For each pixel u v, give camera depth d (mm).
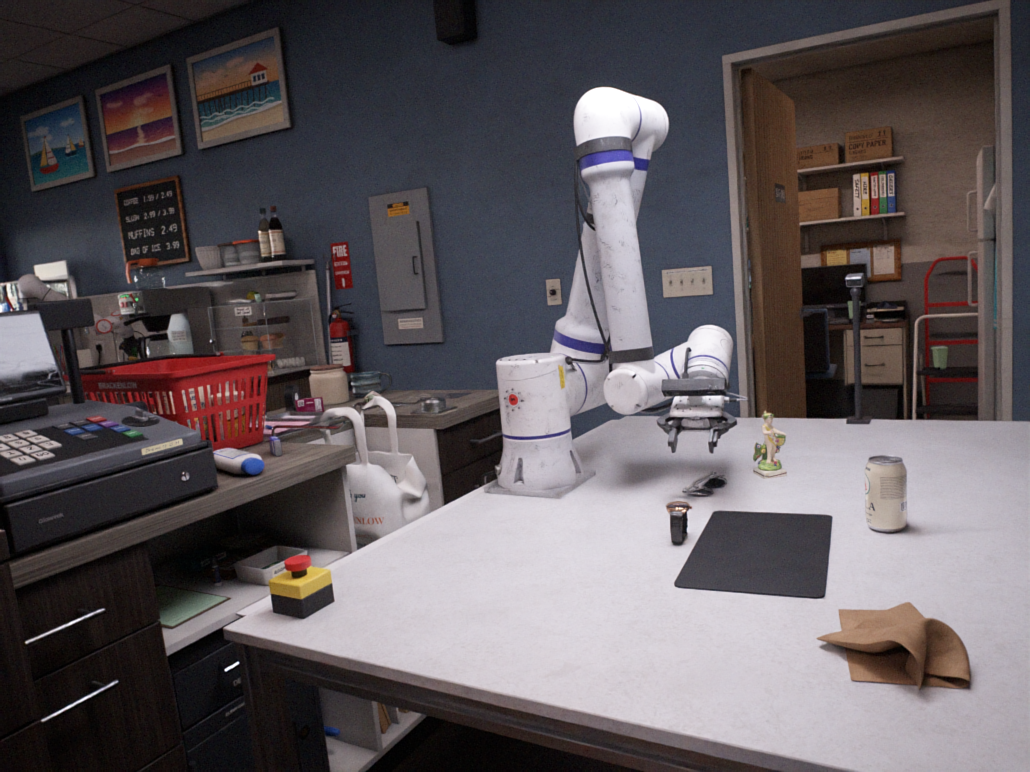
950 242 5444
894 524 1271
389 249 3768
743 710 816
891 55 5326
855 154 5396
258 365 1912
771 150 3279
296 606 1150
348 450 1801
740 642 963
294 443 1909
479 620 1094
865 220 5687
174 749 1403
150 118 4482
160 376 1698
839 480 1601
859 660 888
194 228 4483
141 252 4727
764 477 1662
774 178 3326
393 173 3735
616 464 1899
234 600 1623
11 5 3719
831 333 5908
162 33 4315
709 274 3073
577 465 1739
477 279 3607
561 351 1821
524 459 1694
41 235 5244
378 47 3653
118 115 4617
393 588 1238
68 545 1222
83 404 1578
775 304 3326
